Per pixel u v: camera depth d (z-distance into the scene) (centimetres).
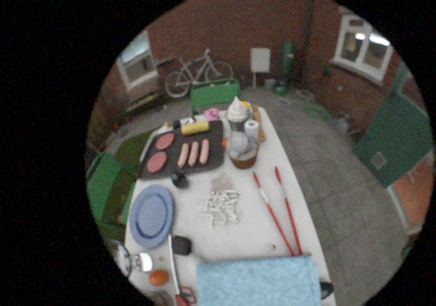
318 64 190.4
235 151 29.6
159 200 26.6
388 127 80.9
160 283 11.1
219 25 140.3
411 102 44.6
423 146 45.0
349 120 164.2
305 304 11.3
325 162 129.9
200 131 43.9
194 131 43.0
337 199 101.1
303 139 153.0
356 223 83.6
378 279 40.9
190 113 196.7
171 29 108.7
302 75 262.9
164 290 12.0
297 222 26.2
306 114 197.0
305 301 11.8
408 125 56.7
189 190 30.4
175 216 25.2
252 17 137.9
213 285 13.4
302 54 214.5
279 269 17.1
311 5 104.0
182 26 114.2
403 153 71.1
